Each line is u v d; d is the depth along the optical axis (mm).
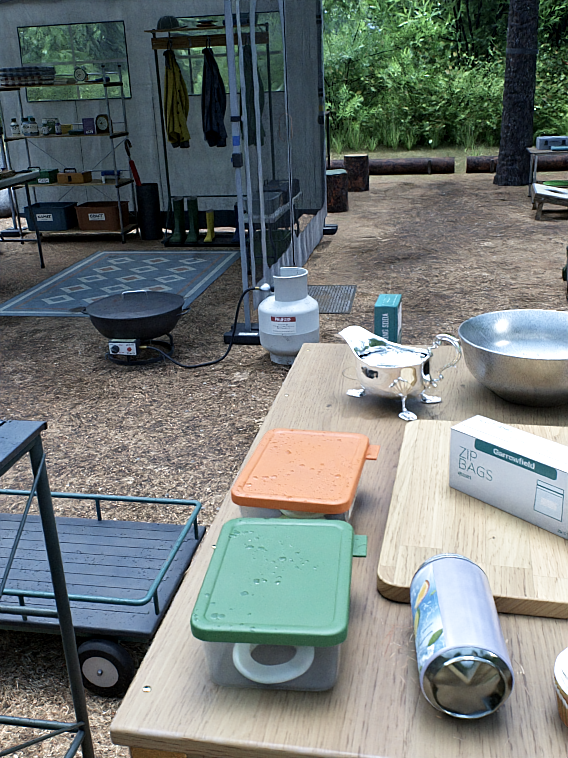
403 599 709
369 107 12995
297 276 3865
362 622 688
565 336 1190
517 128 9000
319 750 562
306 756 563
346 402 1138
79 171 7119
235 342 4343
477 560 735
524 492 783
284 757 567
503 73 11946
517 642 656
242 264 4280
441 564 650
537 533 772
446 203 8311
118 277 5903
